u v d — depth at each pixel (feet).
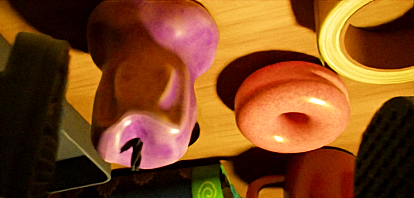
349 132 1.832
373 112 1.747
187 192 1.948
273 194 2.163
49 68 0.410
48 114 0.387
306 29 1.490
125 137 1.259
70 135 1.727
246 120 1.588
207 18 1.424
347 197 1.789
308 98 1.504
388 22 1.460
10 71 0.400
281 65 1.542
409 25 1.466
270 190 2.141
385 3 1.413
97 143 1.261
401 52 1.438
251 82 1.569
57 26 1.525
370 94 1.682
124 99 1.253
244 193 2.168
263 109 1.540
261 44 1.540
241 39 1.529
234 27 1.496
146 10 1.375
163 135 1.242
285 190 1.909
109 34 1.408
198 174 1.966
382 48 1.456
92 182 1.932
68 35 1.549
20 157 0.360
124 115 1.236
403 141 0.476
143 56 1.334
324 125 1.582
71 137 1.729
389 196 0.485
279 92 1.507
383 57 1.439
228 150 1.946
